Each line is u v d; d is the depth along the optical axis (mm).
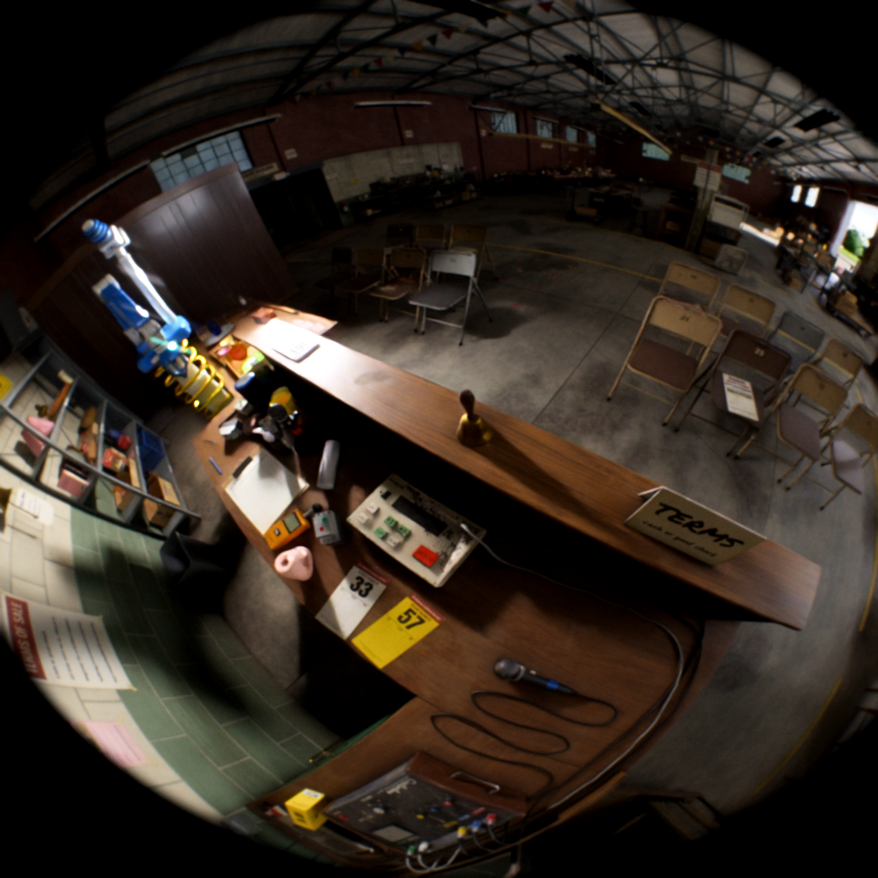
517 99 5966
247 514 721
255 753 356
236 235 2401
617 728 318
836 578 832
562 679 427
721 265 3240
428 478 750
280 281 3379
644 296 2736
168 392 2769
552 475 512
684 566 380
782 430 1126
